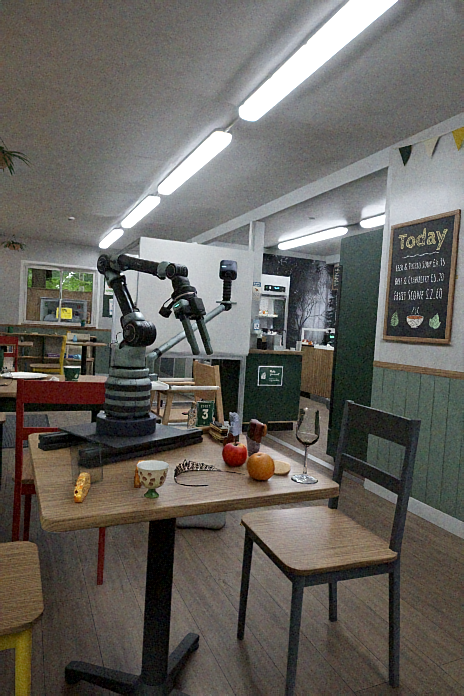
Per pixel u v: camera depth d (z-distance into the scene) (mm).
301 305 8128
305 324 8186
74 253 8546
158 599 1303
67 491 1008
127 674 1396
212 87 2645
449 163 2834
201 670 1521
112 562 2166
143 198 5113
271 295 7124
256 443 1297
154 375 1490
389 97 2640
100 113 3064
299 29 2091
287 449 4404
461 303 2722
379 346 3340
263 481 1151
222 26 2102
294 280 8040
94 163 4056
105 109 3001
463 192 2736
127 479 1107
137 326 1320
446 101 2648
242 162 3818
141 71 2520
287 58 2304
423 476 2928
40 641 1612
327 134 3182
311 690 1464
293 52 2252
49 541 2332
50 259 8393
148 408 1383
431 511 2860
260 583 2061
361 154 3500
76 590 1926
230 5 1961
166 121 3126
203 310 1217
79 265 8594
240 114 2830
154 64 2444
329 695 1448
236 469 1236
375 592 2043
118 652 1581
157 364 8896
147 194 4944
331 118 2941
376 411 1636
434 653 1670
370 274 3669
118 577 2042
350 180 3711
